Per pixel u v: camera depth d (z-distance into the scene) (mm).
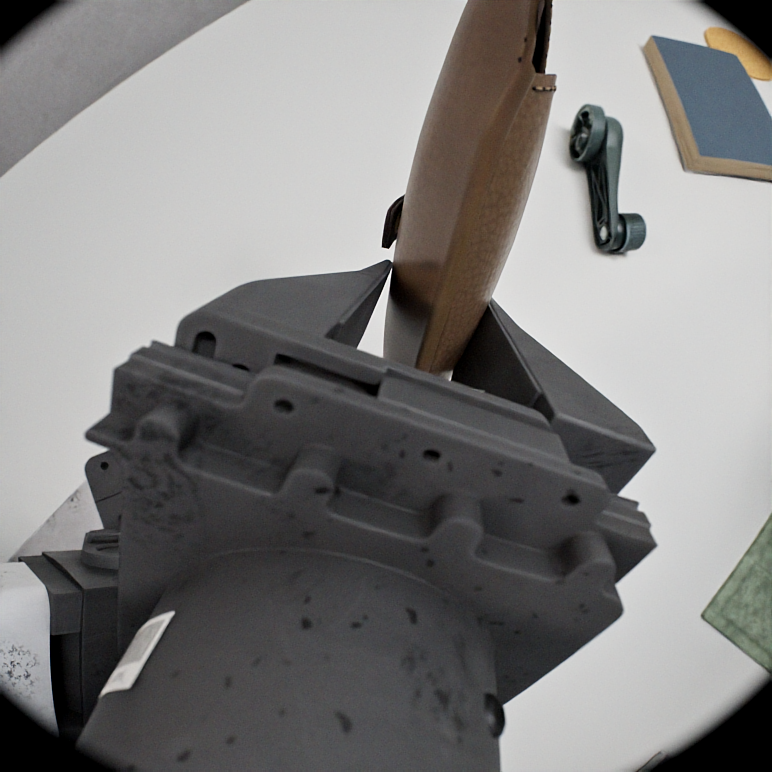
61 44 477
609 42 407
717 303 339
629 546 61
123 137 370
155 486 58
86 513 285
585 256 346
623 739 262
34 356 322
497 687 74
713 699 267
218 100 380
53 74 502
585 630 63
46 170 363
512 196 93
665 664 275
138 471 57
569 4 421
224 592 55
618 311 335
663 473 307
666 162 371
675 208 359
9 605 121
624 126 379
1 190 358
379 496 62
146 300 333
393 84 386
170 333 327
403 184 359
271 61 392
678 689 270
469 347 132
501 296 337
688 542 295
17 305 332
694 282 343
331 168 362
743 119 357
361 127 373
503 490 59
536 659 68
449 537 56
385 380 66
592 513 59
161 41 593
